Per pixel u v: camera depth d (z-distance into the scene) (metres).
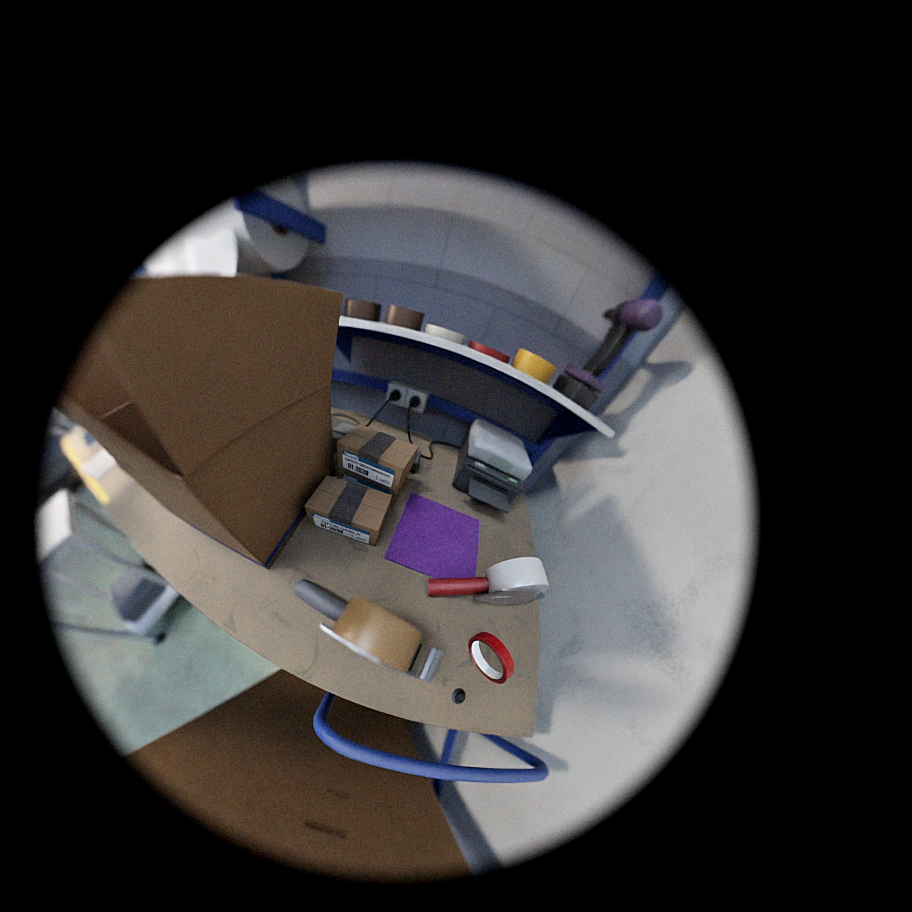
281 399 0.204
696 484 0.162
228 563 0.309
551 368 0.313
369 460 0.375
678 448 0.198
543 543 0.585
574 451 0.545
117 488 0.306
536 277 0.268
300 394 0.235
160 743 0.139
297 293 0.123
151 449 0.255
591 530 0.400
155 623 0.702
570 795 0.134
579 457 0.513
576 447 0.537
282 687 0.585
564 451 0.603
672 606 0.163
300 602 0.308
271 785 0.192
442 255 0.297
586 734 0.187
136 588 0.561
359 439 0.388
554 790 0.160
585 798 0.114
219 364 0.105
